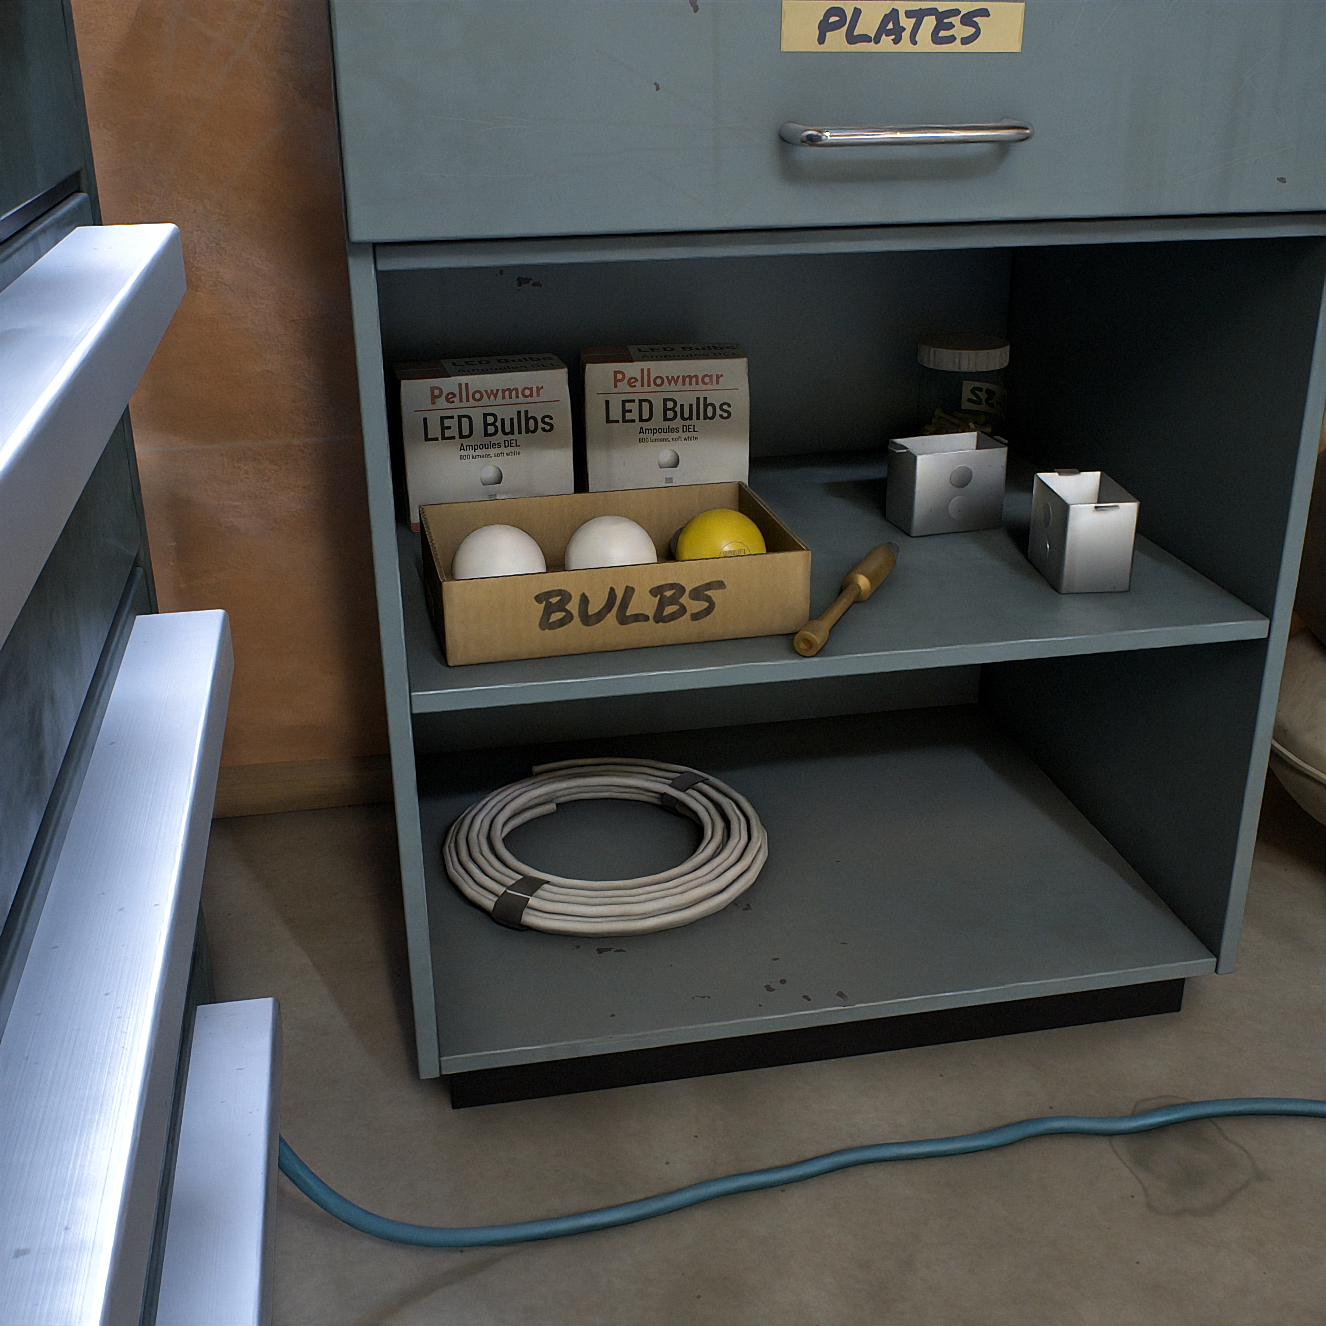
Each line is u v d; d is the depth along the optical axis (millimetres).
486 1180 991
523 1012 1050
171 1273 523
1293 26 831
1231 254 1008
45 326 366
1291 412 958
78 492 316
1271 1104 1037
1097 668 1252
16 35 458
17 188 443
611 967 1099
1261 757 1038
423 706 907
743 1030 1044
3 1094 331
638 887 1157
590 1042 1023
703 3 768
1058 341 1271
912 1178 990
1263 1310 886
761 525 1053
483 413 1154
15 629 396
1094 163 839
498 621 931
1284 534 977
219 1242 536
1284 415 966
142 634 575
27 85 469
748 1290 904
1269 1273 912
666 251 832
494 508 1066
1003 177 832
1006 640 969
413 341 1270
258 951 1235
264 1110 601
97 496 531
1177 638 991
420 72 755
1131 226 878
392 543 863
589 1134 1031
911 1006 1064
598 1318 886
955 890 1190
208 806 486
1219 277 1025
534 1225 935
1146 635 985
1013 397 1369
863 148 811
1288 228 897
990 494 1161
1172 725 1139
